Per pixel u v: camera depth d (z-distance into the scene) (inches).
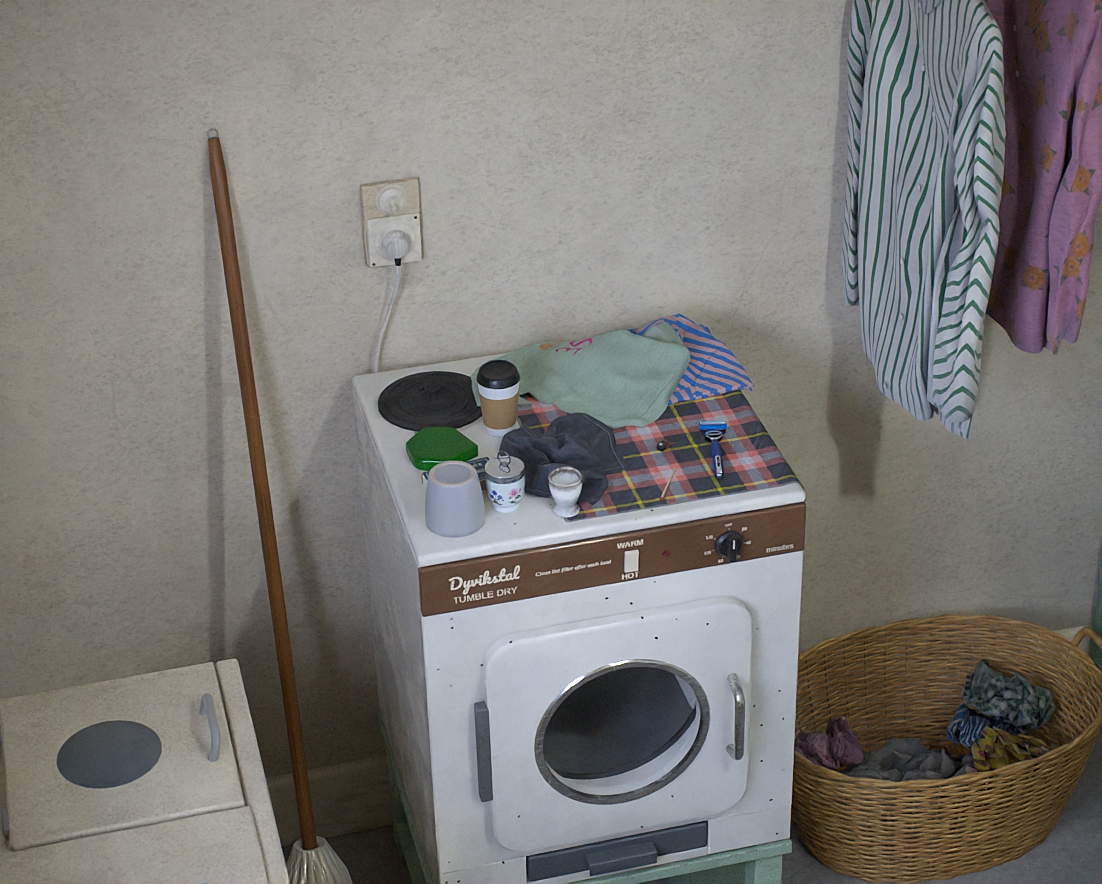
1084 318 155.40
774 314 148.76
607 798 136.04
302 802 145.60
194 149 132.27
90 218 132.95
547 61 134.94
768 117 140.76
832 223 146.12
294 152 133.95
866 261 140.43
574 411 136.50
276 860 112.56
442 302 141.93
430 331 142.84
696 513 127.68
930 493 160.28
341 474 146.90
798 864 158.56
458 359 144.47
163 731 120.37
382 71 132.62
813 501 158.00
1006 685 161.27
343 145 134.51
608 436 133.48
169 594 148.52
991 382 156.34
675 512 127.50
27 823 114.65
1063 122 124.99
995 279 138.11
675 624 130.16
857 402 154.35
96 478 142.44
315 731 157.74
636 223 142.42
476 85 134.60
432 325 142.64
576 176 139.56
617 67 136.31
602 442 132.91
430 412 136.70
